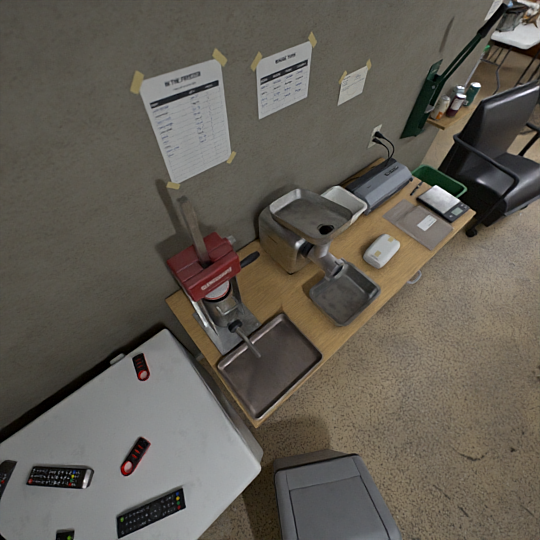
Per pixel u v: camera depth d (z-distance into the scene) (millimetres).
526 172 2270
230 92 726
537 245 2415
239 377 963
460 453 1576
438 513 1432
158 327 1257
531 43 3085
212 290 759
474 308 2080
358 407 1707
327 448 1587
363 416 1679
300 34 752
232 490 813
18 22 413
